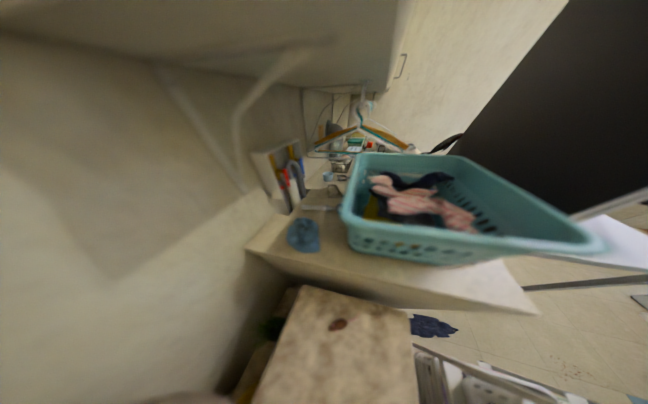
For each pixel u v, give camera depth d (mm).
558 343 792
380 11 93
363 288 489
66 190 143
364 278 361
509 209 270
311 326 395
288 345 365
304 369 331
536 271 1122
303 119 557
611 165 302
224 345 462
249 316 568
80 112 139
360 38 132
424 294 346
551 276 1088
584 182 332
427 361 611
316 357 346
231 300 435
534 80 500
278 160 462
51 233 141
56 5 79
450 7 794
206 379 423
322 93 660
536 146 444
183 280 278
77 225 154
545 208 225
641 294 974
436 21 839
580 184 337
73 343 172
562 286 670
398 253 313
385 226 200
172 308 273
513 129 529
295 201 593
